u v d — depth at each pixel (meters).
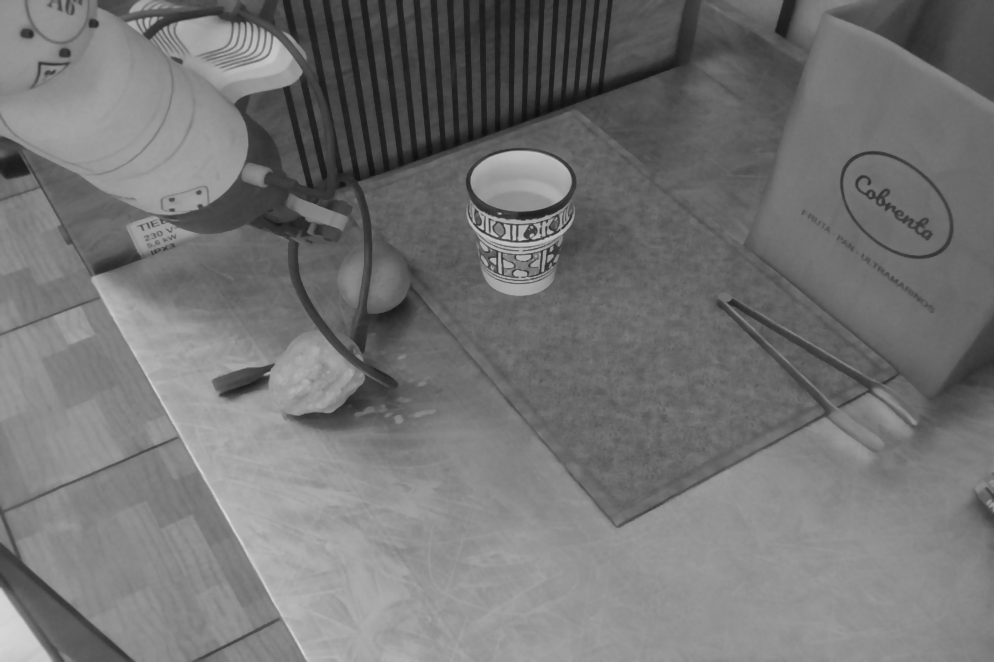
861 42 0.636
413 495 0.684
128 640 1.507
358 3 0.773
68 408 1.805
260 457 0.706
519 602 0.631
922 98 0.617
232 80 0.445
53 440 1.757
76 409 1.803
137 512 1.658
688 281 0.816
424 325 0.790
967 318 0.667
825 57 0.662
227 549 1.611
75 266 2.051
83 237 0.805
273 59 0.441
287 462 0.703
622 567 0.647
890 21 0.685
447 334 0.784
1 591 0.599
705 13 0.976
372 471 0.697
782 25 0.940
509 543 0.659
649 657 0.606
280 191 0.501
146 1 0.456
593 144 0.938
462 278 0.819
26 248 2.088
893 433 0.718
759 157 0.931
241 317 0.796
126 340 0.781
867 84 0.652
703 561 0.650
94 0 0.306
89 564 1.593
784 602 0.630
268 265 0.836
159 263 0.838
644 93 1.000
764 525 0.667
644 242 0.847
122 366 1.871
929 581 0.639
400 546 0.658
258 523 0.670
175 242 0.862
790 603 0.629
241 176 0.458
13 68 0.285
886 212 0.693
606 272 0.823
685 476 0.688
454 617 0.624
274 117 0.815
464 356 0.768
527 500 0.681
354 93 0.841
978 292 0.648
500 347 0.768
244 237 0.860
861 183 0.701
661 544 0.658
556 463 0.701
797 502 0.679
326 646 0.612
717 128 0.961
